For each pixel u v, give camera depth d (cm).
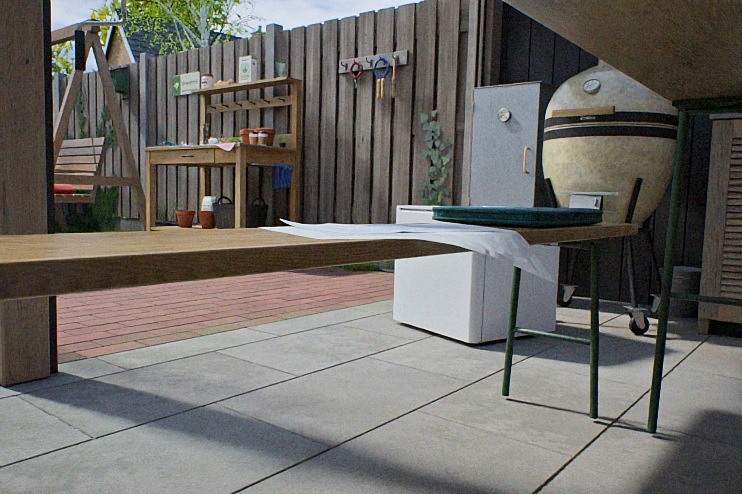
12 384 157.9
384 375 176.3
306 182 463.9
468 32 374.3
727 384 176.9
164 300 286.1
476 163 317.0
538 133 296.5
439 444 127.8
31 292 43.0
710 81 106.8
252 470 113.6
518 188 303.0
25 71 154.2
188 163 478.4
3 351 155.5
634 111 235.1
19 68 153.0
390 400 154.8
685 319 275.2
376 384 167.6
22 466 112.6
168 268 51.4
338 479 110.8
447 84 381.7
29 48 154.5
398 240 76.4
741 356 210.2
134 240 62.4
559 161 252.0
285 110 474.1
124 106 621.1
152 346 201.6
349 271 415.6
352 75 422.8
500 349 210.5
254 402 150.5
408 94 400.7
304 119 466.4
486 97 311.4
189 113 552.4
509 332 155.4
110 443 123.9
